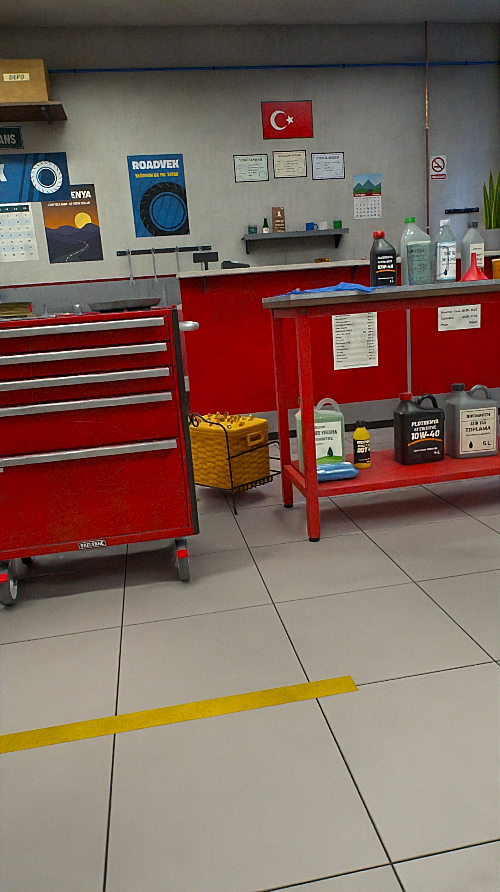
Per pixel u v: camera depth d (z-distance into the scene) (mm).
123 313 1804
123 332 1817
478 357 4123
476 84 5828
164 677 1498
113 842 1038
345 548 2190
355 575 1970
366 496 2744
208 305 3753
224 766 1191
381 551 2140
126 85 5332
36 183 5373
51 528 1905
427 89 5714
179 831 1050
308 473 2208
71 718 1371
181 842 1028
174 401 1886
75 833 1063
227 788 1136
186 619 1772
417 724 1266
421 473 2333
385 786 1112
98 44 5230
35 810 1120
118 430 1876
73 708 1406
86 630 1754
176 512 1962
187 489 1950
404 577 1929
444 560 2029
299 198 5777
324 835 1020
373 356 3998
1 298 5525
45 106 4929
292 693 1397
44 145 5323
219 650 1598
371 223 5939
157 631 1718
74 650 1652
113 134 5396
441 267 2481
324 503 2693
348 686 1407
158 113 5421
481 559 2015
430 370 4085
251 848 1007
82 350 1784
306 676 1461
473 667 1442
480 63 5754
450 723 1261
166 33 5299
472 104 5861
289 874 956
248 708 1357
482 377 4159
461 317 4043
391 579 1922
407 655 1510
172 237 5660
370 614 1720
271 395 3939
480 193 6056
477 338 4093
